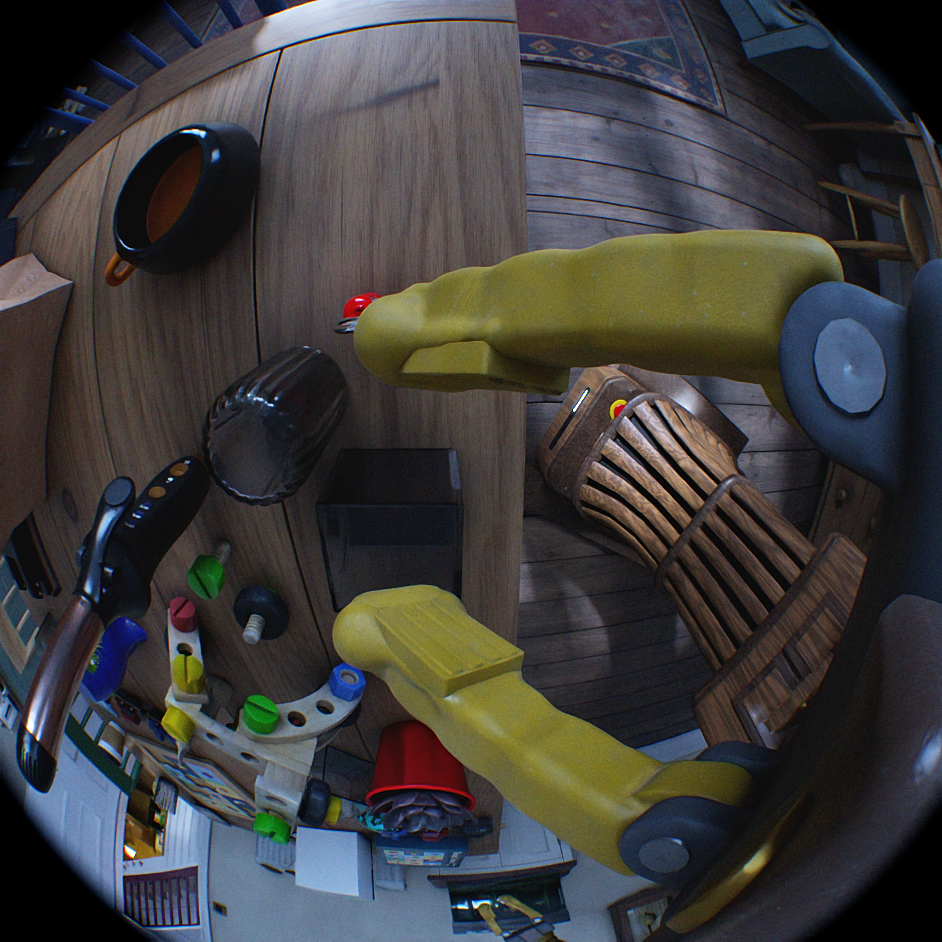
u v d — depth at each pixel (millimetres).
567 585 1336
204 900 623
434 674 79
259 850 1139
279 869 1021
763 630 457
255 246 228
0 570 615
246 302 243
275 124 187
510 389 85
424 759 376
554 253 60
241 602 306
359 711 372
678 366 54
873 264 927
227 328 248
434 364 79
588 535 1101
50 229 145
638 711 1748
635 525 837
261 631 304
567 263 58
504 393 291
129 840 1378
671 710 1805
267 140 192
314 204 222
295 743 289
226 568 326
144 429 266
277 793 207
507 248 250
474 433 300
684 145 797
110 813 781
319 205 223
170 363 249
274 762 259
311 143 201
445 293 79
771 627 448
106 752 374
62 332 208
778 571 497
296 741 291
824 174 776
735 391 1120
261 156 198
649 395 871
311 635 364
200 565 267
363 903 1053
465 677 80
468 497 320
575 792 54
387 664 93
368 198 226
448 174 225
